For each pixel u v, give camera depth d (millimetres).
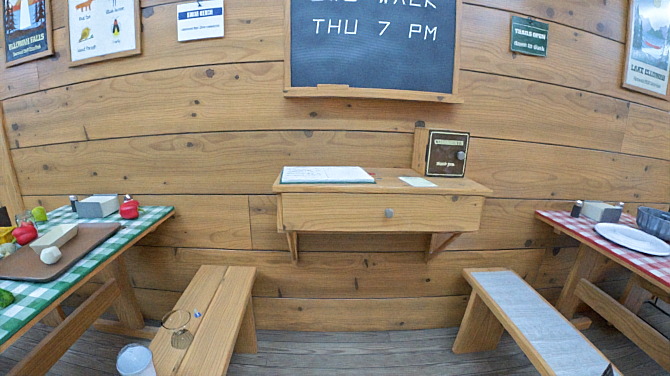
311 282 1329
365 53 966
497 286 1050
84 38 947
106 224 940
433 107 1033
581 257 1081
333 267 1296
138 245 1298
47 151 1139
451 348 1267
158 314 1452
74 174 1178
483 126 1047
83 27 930
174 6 924
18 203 1228
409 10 900
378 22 923
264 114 1070
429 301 1354
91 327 1344
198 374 683
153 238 1280
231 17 941
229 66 1008
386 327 1419
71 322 887
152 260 1325
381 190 822
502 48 931
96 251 763
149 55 991
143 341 1298
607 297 946
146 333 1303
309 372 1178
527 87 976
